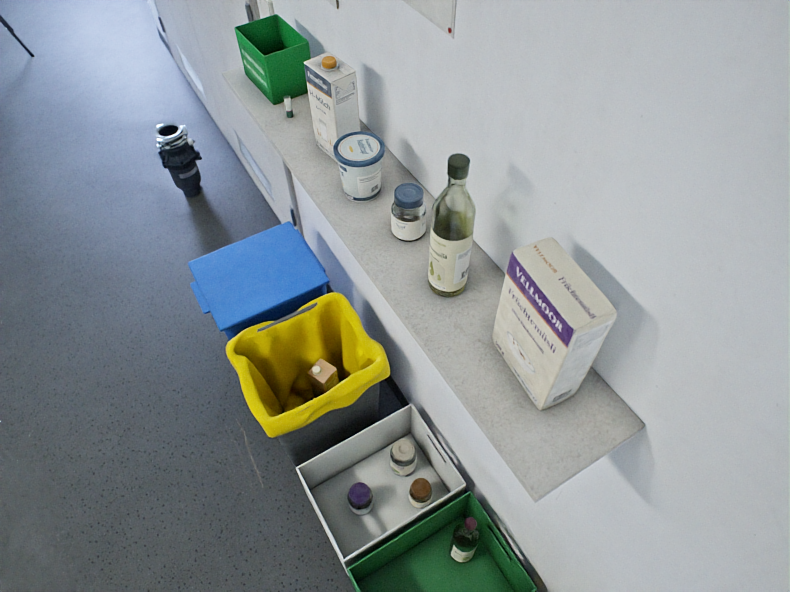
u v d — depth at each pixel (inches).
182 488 71.15
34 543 66.97
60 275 93.26
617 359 30.73
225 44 79.78
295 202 83.53
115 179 108.16
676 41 19.70
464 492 69.21
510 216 34.19
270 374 70.77
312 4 47.16
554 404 31.49
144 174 108.96
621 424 30.86
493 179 34.11
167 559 65.90
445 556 65.52
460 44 31.19
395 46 37.75
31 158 112.57
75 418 77.20
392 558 64.77
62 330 86.36
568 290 26.28
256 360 68.82
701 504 29.46
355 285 74.23
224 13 72.82
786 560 25.53
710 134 20.09
